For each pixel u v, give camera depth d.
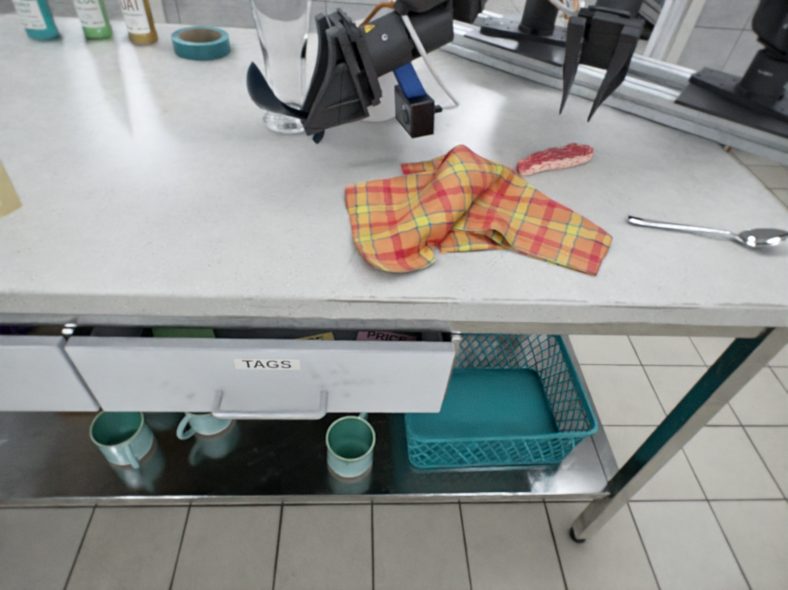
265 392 0.618
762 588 1.085
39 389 0.595
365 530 1.110
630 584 1.071
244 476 0.931
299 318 0.562
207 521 1.100
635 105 0.827
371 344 0.576
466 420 1.043
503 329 0.590
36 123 0.680
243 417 0.590
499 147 0.725
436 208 0.545
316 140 0.647
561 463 0.995
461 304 0.502
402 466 0.967
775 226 0.632
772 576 1.104
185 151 0.657
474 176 0.578
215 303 0.487
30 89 0.747
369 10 2.051
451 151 0.642
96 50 0.864
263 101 0.524
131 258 0.507
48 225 0.534
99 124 0.690
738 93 0.781
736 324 0.542
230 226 0.555
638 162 0.723
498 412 1.062
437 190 0.562
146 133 0.682
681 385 1.458
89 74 0.797
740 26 2.151
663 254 0.575
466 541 1.109
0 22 0.922
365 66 0.556
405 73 0.602
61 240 0.519
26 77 0.774
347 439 0.989
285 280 0.501
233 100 0.769
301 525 1.108
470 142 0.729
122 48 0.879
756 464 1.295
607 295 0.519
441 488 0.942
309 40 0.970
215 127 0.707
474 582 1.053
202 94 0.776
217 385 0.604
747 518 1.192
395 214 0.582
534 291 0.516
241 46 0.924
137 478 0.914
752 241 0.602
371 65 0.557
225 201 0.586
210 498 0.903
